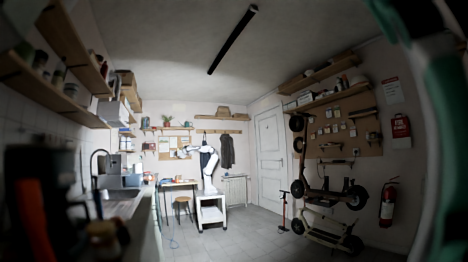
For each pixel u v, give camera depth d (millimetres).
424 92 162
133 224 512
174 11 922
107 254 247
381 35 799
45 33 266
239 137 3512
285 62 1776
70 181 282
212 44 1435
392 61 797
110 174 1281
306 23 1035
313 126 1938
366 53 1059
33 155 173
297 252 1377
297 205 2207
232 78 2264
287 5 865
